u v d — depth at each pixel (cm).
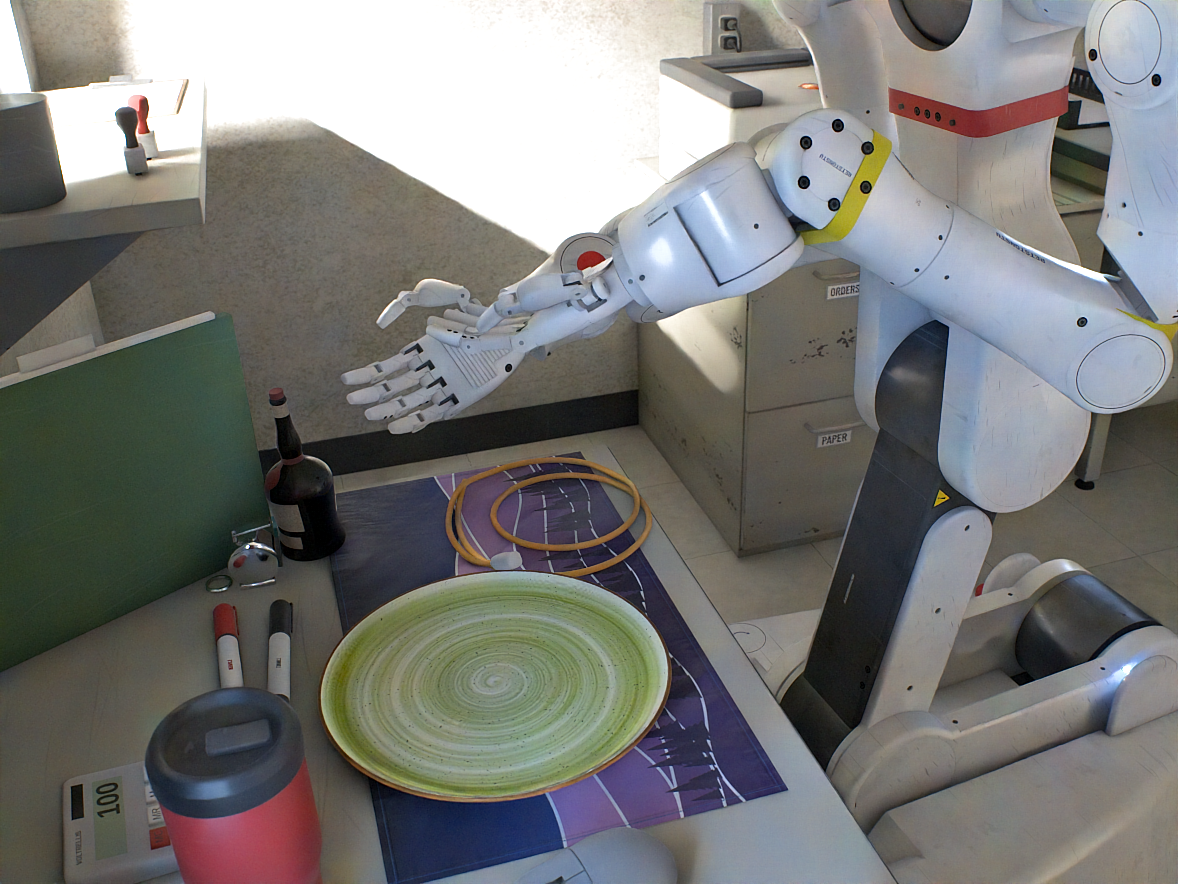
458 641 92.5
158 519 97.8
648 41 246.8
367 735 83.0
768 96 210.3
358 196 243.7
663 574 101.5
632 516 108.9
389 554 105.5
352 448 269.3
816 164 80.9
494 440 279.4
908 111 102.9
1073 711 132.1
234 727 60.7
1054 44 92.7
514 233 257.6
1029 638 144.9
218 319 95.9
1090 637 137.9
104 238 142.0
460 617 95.3
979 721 126.6
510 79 241.9
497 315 84.5
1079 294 87.9
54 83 216.6
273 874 60.3
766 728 83.7
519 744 81.8
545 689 86.9
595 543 105.4
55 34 212.8
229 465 101.2
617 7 241.6
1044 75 94.4
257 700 62.5
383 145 240.4
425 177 246.1
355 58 230.9
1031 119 96.5
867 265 88.1
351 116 235.8
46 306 143.6
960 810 123.8
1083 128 241.7
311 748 83.3
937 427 110.7
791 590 224.7
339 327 255.5
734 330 216.6
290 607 97.1
